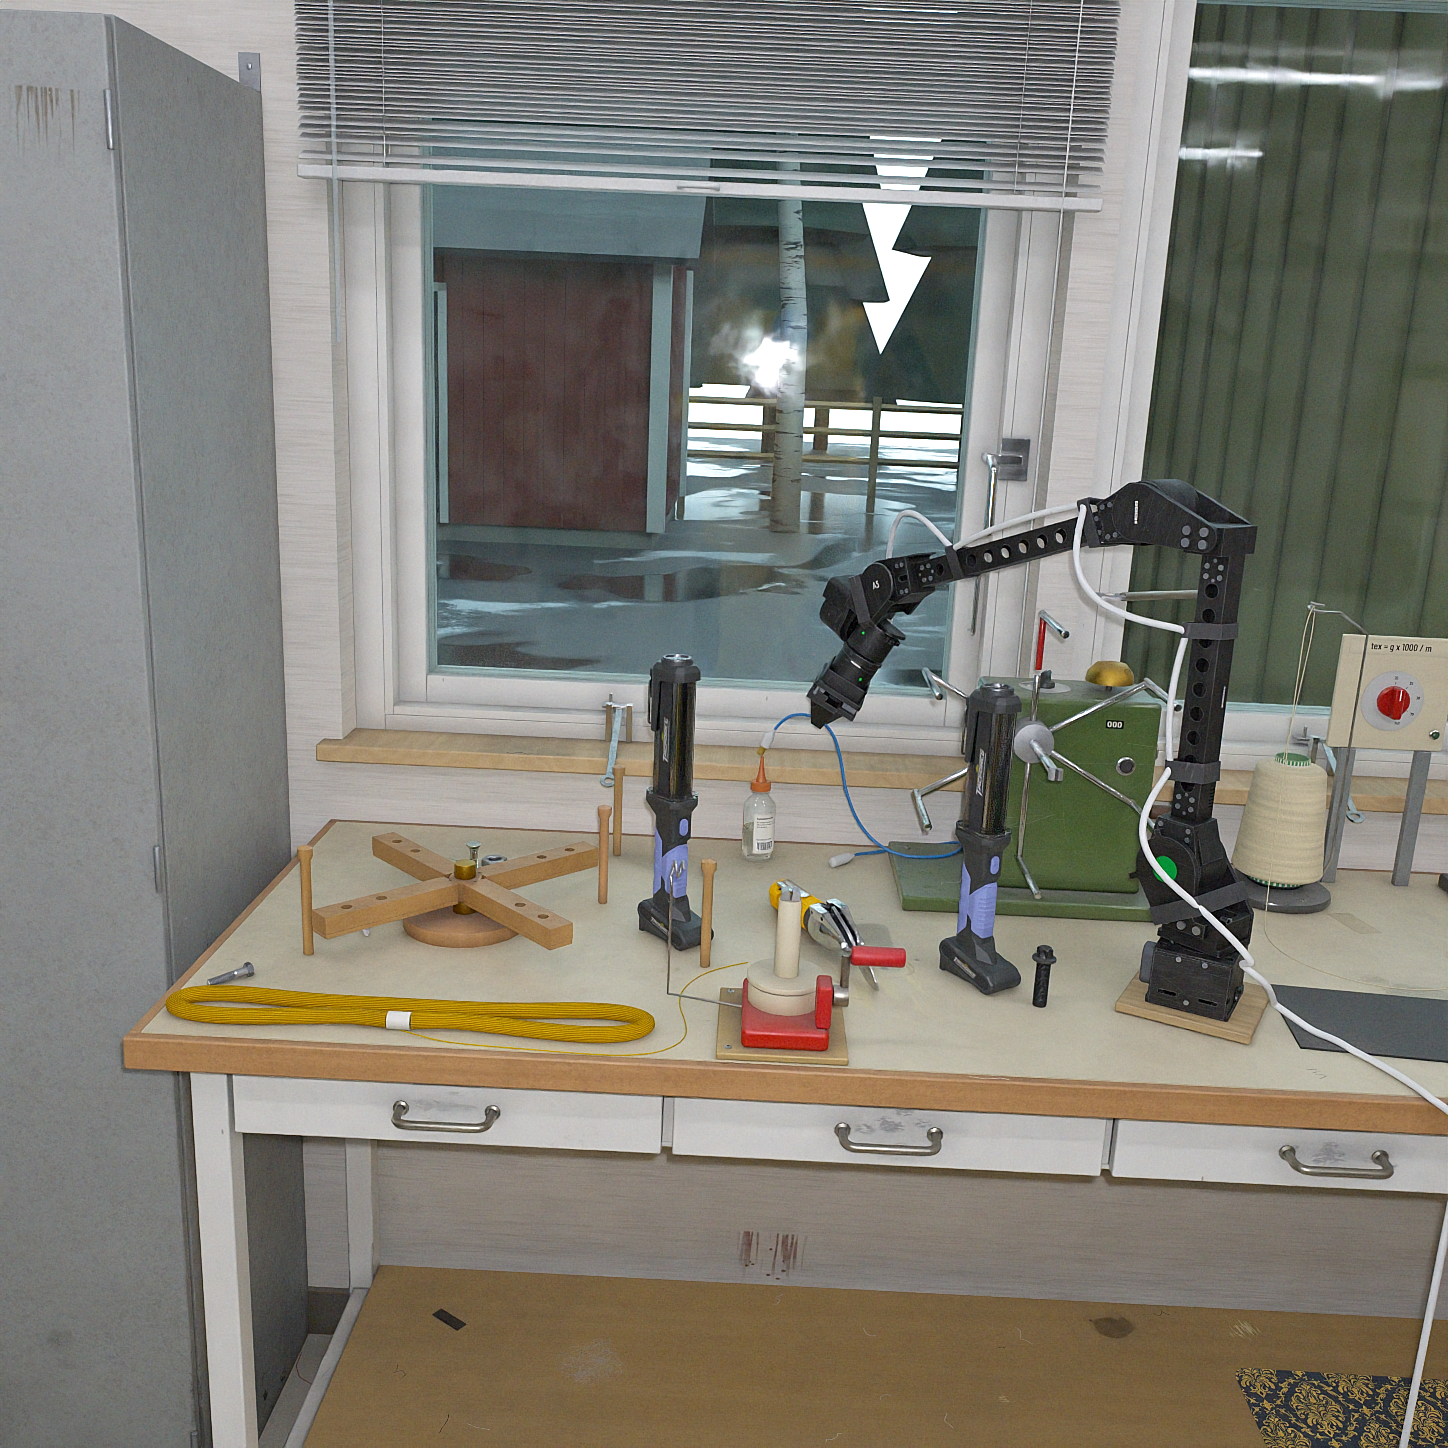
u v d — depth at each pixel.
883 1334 2.108
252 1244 2.003
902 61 1.773
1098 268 1.865
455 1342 2.051
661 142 1.804
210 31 1.816
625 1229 2.253
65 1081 1.697
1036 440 1.992
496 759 2.021
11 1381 1.809
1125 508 1.516
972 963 1.597
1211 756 1.524
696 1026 1.480
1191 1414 1.973
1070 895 1.841
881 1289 2.271
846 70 1.785
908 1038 1.474
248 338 1.821
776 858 1.994
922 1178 2.217
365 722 2.121
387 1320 2.091
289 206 1.869
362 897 1.625
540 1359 2.024
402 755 2.023
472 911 1.703
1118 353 1.960
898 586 1.796
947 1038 1.478
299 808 2.084
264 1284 2.064
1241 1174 1.509
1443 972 1.704
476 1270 2.214
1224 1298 2.260
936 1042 1.468
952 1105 1.401
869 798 2.060
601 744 2.088
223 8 1.809
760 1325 2.116
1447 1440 1.944
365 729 2.113
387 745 2.033
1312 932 1.811
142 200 1.495
